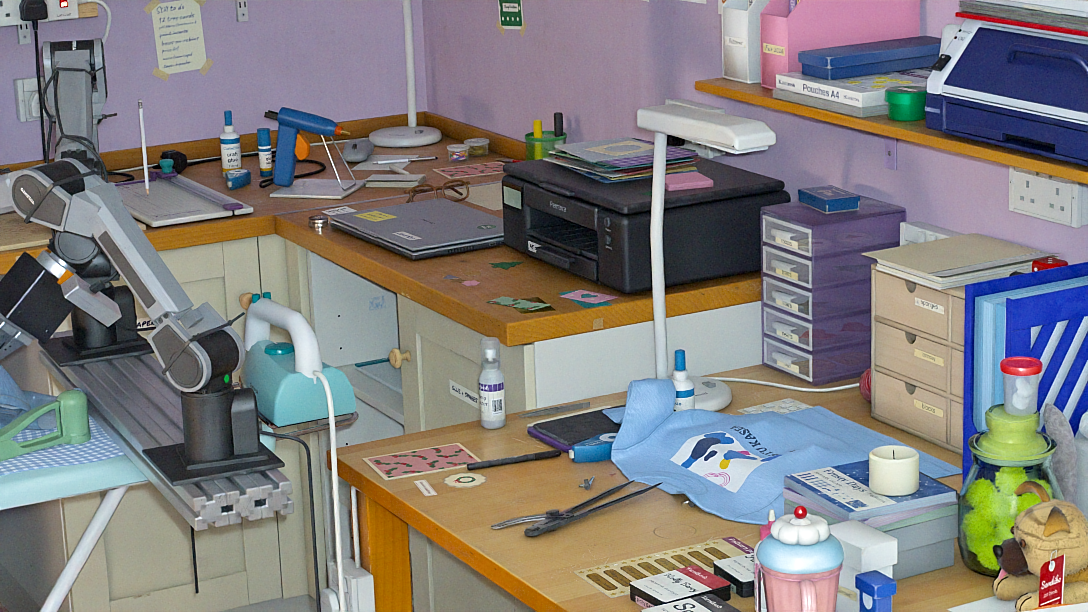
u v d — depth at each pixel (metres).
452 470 3.201
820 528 2.522
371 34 4.957
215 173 4.657
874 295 3.309
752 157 3.922
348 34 4.931
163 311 2.695
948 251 3.283
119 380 3.093
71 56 3.190
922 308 3.213
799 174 3.803
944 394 3.195
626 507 3.029
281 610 4.550
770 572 2.528
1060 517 2.575
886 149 3.570
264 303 3.139
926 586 2.727
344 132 4.406
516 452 3.267
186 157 4.666
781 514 2.952
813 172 3.766
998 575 2.676
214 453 2.713
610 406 3.449
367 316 4.342
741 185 3.644
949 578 2.748
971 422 2.875
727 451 3.134
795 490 2.795
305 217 4.224
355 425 4.380
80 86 3.144
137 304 4.208
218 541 4.390
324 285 4.285
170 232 4.166
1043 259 3.135
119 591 4.312
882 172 3.597
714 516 2.984
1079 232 3.208
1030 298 2.779
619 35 4.259
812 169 3.767
